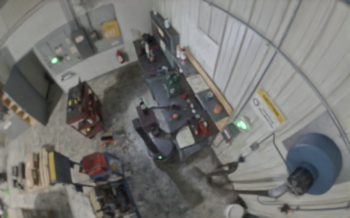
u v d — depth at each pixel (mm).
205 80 1921
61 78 2953
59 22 1807
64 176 1306
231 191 1866
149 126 1467
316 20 414
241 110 1404
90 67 3338
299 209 823
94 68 3445
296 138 828
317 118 620
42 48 1913
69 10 1732
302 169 598
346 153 430
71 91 2360
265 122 1133
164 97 2381
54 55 2301
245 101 1278
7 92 1239
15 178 1563
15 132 2238
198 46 1748
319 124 614
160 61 2852
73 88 2402
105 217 1411
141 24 3139
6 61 1134
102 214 1324
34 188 1633
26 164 1873
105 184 1795
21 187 1473
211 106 1710
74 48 2581
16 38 1085
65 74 2956
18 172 1582
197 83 1881
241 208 2037
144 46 2985
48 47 2031
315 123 643
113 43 3162
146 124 1426
